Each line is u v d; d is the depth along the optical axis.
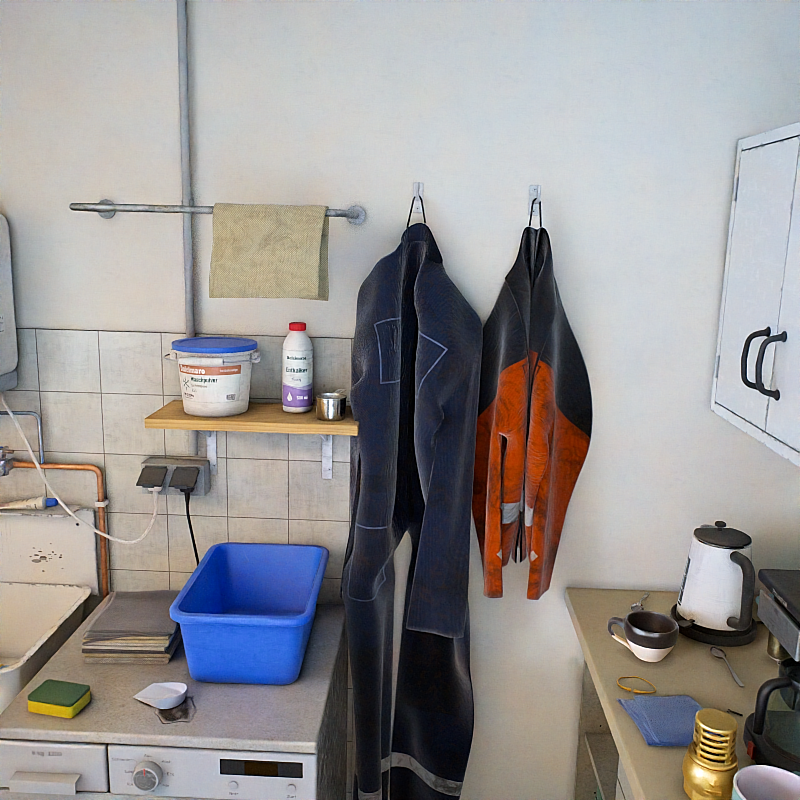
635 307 1.849
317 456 1.942
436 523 1.790
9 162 1.840
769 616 1.315
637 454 1.918
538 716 2.065
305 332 1.891
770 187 1.571
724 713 1.252
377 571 1.803
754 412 1.613
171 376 1.917
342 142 1.802
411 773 2.098
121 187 1.841
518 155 1.793
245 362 1.769
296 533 1.983
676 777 1.296
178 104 1.800
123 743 1.453
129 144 1.821
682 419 1.897
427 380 1.730
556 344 1.808
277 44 1.766
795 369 1.439
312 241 1.624
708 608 1.724
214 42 1.771
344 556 1.990
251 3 1.752
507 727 2.075
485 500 1.922
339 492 1.958
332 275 1.862
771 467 1.911
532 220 1.820
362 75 1.772
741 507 1.934
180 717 1.503
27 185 1.849
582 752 2.057
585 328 1.863
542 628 2.016
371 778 1.944
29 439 1.962
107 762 1.468
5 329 1.831
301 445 1.938
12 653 2.032
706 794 1.223
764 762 1.294
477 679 2.051
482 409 1.897
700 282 1.832
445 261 1.845
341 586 1.854
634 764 1.325
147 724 1.480
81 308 1.901
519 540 1.887
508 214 1.819
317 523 1.976
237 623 1.556
